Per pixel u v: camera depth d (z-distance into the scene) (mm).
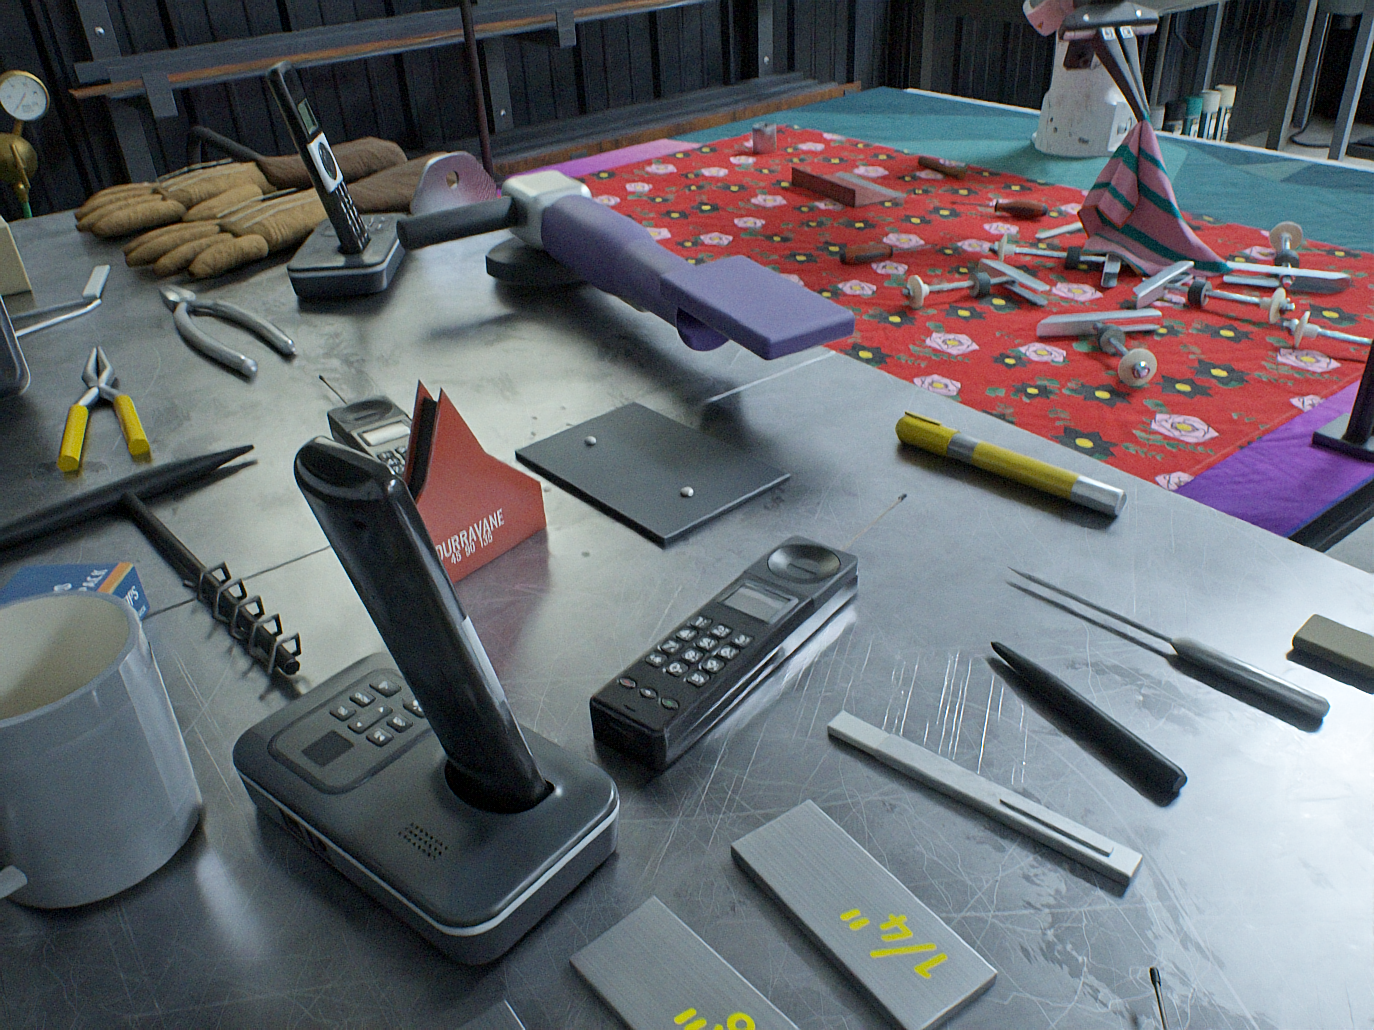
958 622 557
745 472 686
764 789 469
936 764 467
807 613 542
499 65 2550
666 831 452
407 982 399
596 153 2470
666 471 692
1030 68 3726
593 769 441
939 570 596
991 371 1239
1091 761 472
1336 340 1224
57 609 451
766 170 1987
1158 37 3942
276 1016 390
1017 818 440
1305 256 1486
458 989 396
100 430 796
